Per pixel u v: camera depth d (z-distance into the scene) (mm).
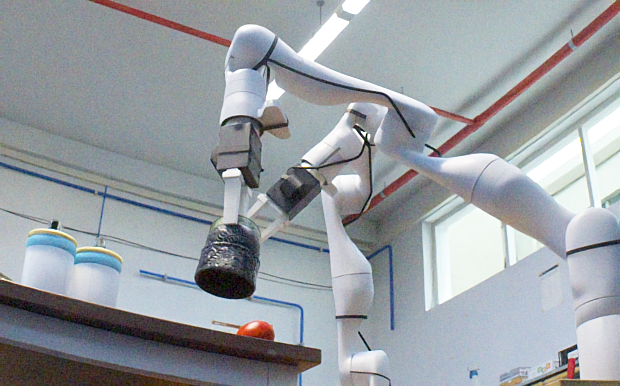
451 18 4014
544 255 4032
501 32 4078
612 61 4056
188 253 4997
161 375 1157
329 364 4946
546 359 3716
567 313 3716
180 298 4796
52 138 4957
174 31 4179
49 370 1372
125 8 3916
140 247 4872
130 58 4365
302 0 3963
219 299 4902
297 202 1645
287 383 1225
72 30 4212
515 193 1337
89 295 1228
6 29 4234
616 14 3770
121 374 1347
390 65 4313
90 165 4970
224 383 1182
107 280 1255
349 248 1886
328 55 4270
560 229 1311
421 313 4813
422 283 4921
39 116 4843
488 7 3942
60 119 4853
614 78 3982
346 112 1735
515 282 4158
